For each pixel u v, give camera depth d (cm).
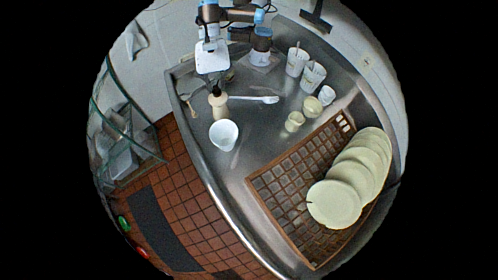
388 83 25.5
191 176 127.6
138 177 119.6
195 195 120.4
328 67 53.4
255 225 40.8
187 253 90.2
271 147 52.4
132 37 39.1
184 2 47.1
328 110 61.2
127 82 71.7
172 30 65.4
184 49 88.0
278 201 44.6
